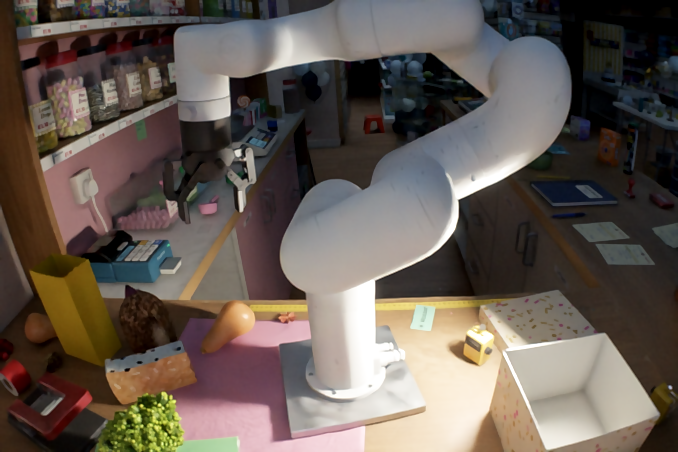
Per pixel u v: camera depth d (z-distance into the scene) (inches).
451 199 16.00
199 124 22.20
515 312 28.97
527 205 51.39
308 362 26.82
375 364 24.96
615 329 27.20
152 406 20.13
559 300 29.50
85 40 44.52
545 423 21.18
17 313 34.69
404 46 18.10
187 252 45.66
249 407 24.87
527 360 21.36
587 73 237.64
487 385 24.75
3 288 32.98
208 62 20.11
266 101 117.26
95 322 28.15
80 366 28.30
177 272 41.90
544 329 26.88
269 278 74.16
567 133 78.49
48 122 33.23
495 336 27.88
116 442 16.92
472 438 21.32
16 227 33.78
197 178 24.12
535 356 21.25
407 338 29.65
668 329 25.79
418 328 30.46
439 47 17.94
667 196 47.90
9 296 33.75
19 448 20.59
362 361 23.81
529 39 15.32
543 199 49.43
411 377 25.38
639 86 203.37
